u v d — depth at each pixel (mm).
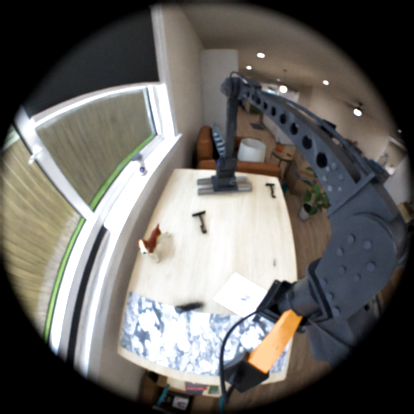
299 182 1480
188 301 399
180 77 739
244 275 455
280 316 111
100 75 175
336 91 1315
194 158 1739
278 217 613
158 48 323
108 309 316
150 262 505
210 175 840
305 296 80
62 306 130
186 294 419
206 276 466
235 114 359
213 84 1430
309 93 2461
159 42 285
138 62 293
